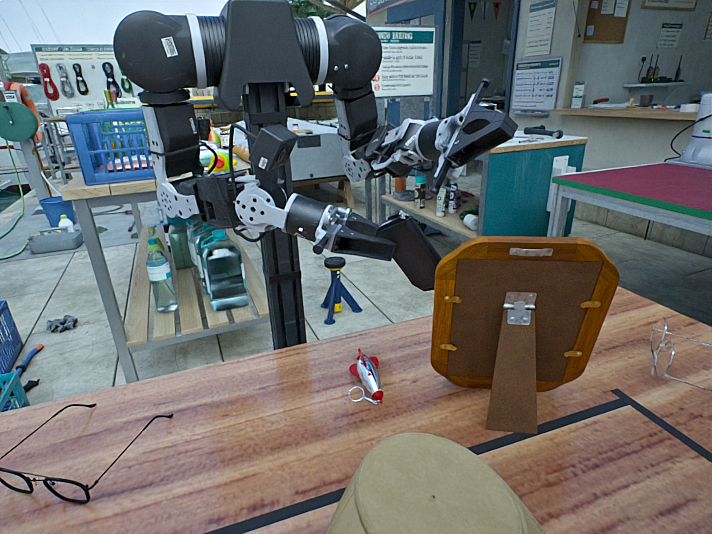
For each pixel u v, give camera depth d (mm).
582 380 617
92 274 2927
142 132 1408
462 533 317
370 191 3298
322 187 5307
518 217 2141
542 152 2055
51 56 5882
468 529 319
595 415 551
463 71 7092
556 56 3647
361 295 2486
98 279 1501
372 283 2633
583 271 467
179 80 620
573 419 546
